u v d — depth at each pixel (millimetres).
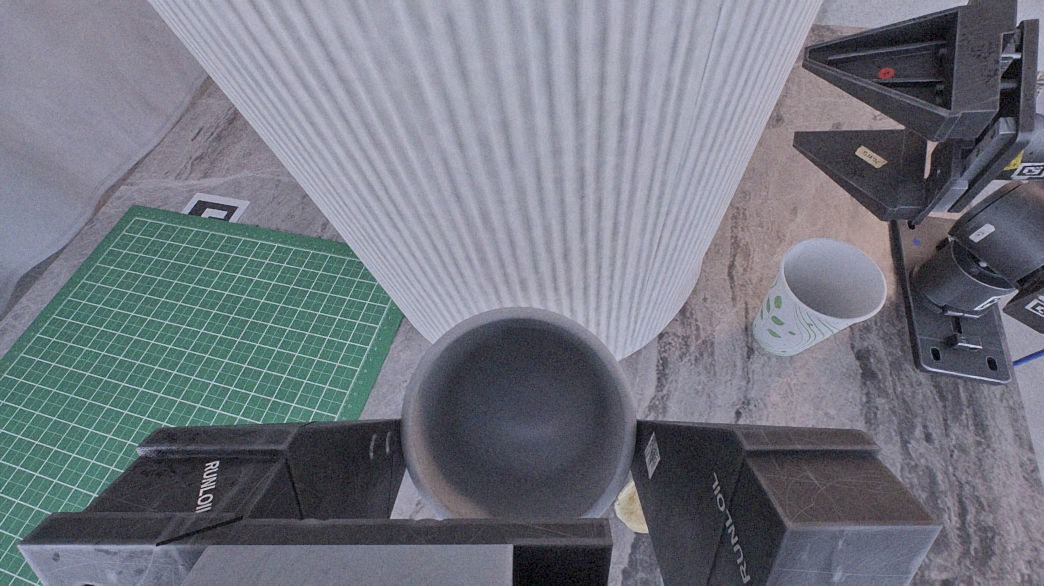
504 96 159
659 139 198
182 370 485
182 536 59
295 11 139
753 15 166
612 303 327
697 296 481
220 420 453
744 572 78
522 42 143
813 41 673
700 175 243
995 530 358
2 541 413
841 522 68
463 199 207
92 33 582
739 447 81
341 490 100
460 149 180
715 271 494
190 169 646
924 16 243
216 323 510
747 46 179
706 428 95
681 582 108
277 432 79
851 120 588
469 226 225
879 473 77
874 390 419
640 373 445
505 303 298
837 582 73
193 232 581
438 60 147
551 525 62
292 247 556
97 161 619
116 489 69
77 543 57
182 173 643
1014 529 357
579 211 222
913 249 476
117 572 60
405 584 54
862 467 78
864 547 69
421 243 248
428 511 399
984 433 393
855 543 69
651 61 161
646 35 151
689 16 151
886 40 261
